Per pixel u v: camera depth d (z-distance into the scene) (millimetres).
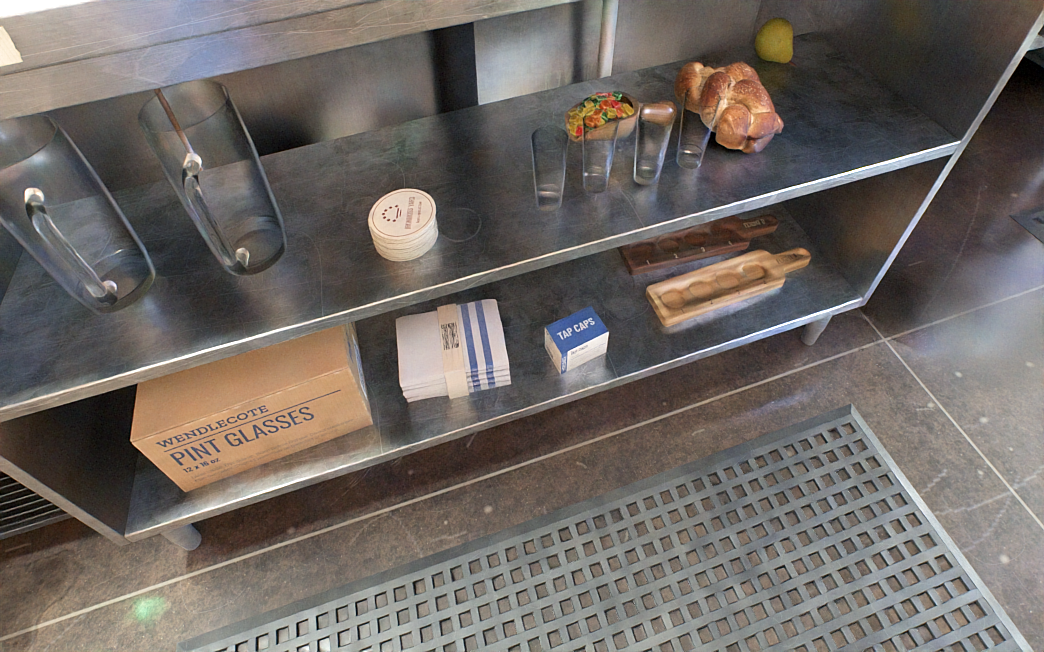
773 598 968
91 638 983
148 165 1071
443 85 1048
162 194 885
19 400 656
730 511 1056
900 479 1076
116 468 931
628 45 1213
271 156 933
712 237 1235
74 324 725
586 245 768
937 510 1044
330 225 817
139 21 421
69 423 840
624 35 1193
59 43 415
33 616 1010
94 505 856
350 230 808
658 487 1091
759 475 1094
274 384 869
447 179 869
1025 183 1590
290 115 1091
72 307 744
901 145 868
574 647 930
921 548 997
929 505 1051
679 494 1090
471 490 1117
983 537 1011
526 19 1104
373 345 1125
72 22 408
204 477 941
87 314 735
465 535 1063
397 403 1040
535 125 947
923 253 1444
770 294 1154
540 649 939
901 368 1237
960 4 824
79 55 424
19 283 778
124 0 409
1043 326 1286
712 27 1245
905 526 1021
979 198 1561
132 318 726
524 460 1150
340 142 946
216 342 694
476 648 945
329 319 715
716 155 874
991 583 964
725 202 805
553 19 1121
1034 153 1670
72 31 412
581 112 866
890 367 1240
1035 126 1751
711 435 1162
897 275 1403
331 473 969
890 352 1264
